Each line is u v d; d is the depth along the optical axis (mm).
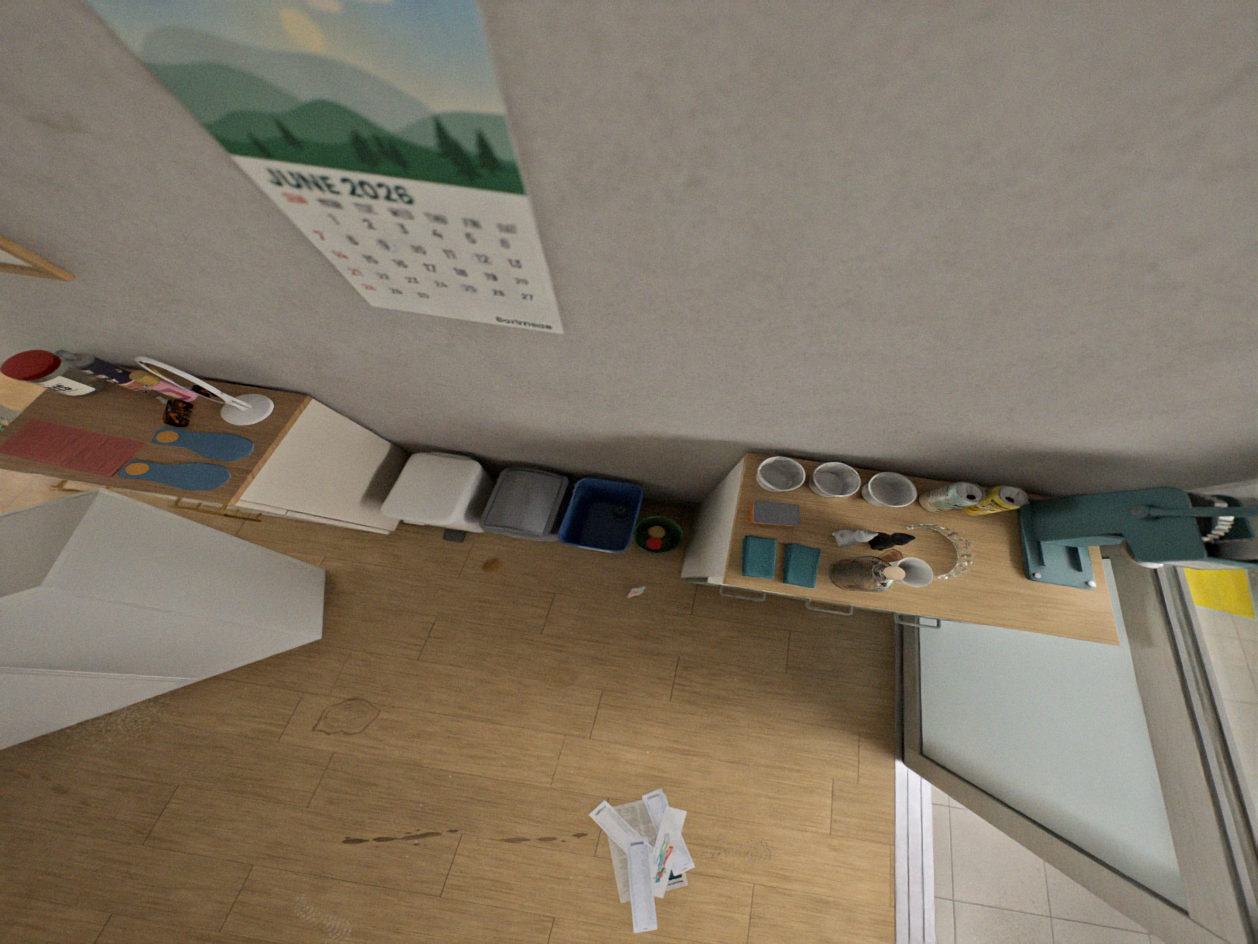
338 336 765
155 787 1324
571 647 1551
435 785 1359
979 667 1262
